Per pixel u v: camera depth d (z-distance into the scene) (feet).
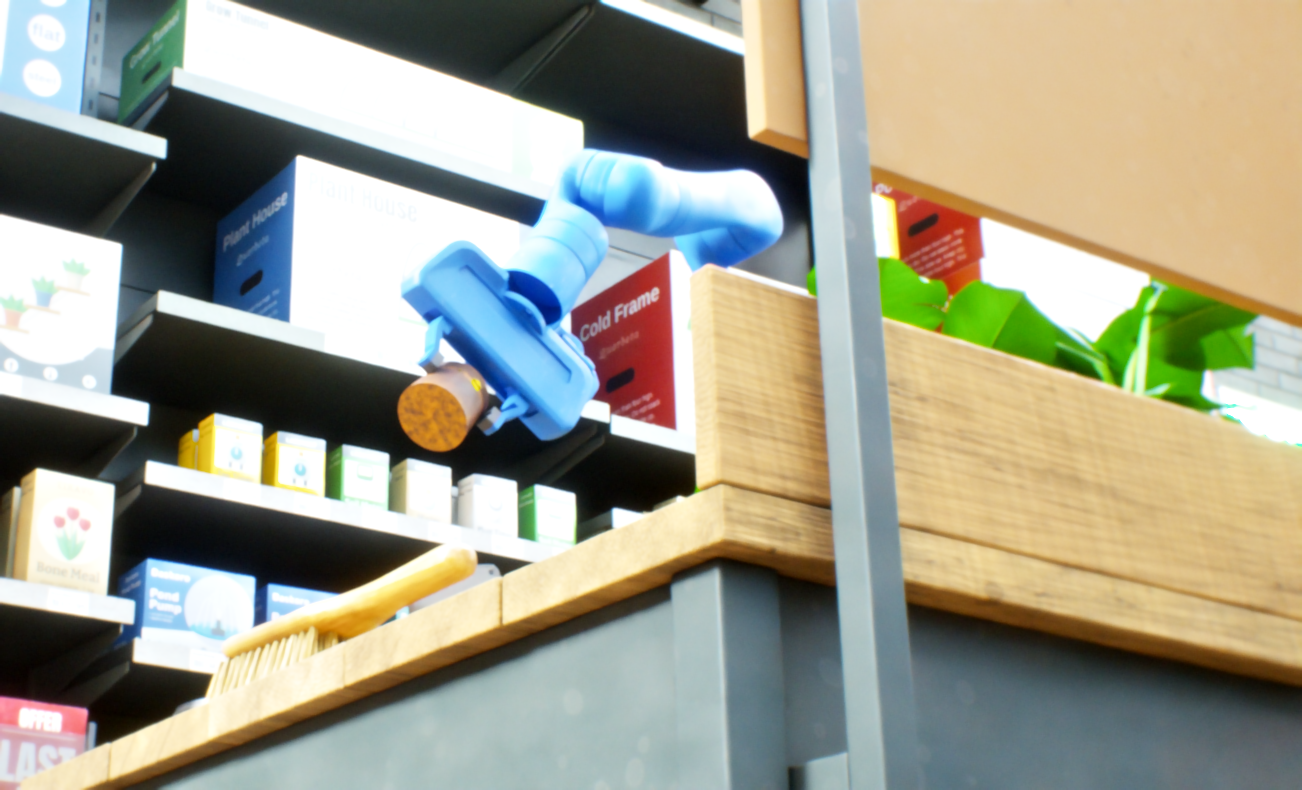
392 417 12.866
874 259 3.467
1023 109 3.960
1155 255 4.036
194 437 11.740
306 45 12.597
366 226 12.371
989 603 3.568
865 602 3.213
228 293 12.706
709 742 3.250
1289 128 4.450
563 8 14.138
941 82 3.851
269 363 12.078
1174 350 6.112
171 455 12.648
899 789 3.106
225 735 4.670
